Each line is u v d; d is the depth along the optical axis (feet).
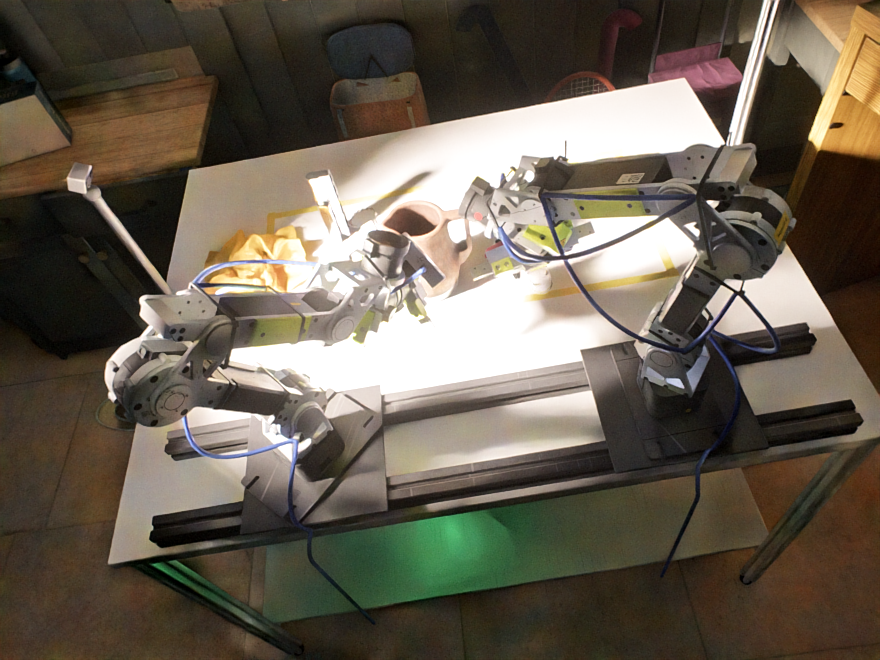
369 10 6.153
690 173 2.327
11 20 5.919
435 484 3.202
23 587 6.296
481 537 5.238
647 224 2.142
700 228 2.219
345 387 3.783
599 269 4.062
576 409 3.495
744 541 4.947
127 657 5.769
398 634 5.583
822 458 6.007
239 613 4.458
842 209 5.913
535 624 5.485
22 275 6.738
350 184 4.889
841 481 3.709
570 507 5.288
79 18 5.962
